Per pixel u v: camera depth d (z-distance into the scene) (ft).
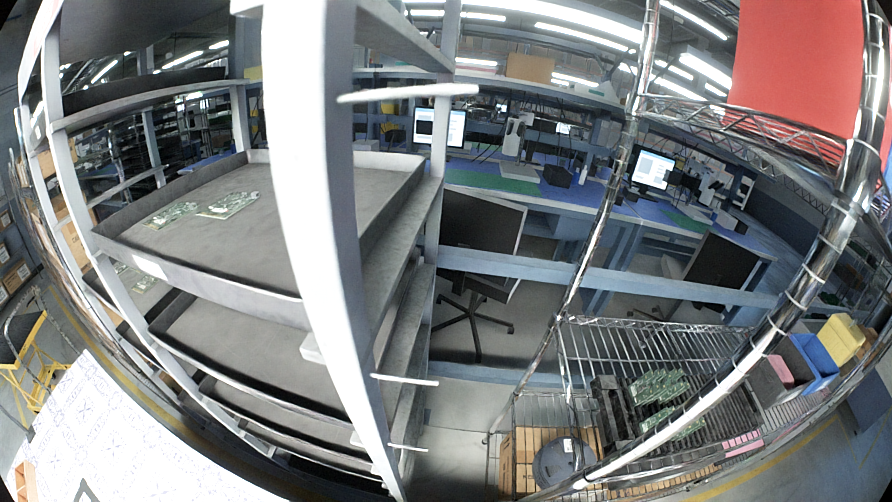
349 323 0.424
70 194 0.418
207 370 0.861
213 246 0.734
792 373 1.184
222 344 1.061
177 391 2.735
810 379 0.933
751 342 0.423
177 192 1.039
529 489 2.153
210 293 0.526
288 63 0.215
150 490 0.796
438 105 1.298
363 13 0.268
